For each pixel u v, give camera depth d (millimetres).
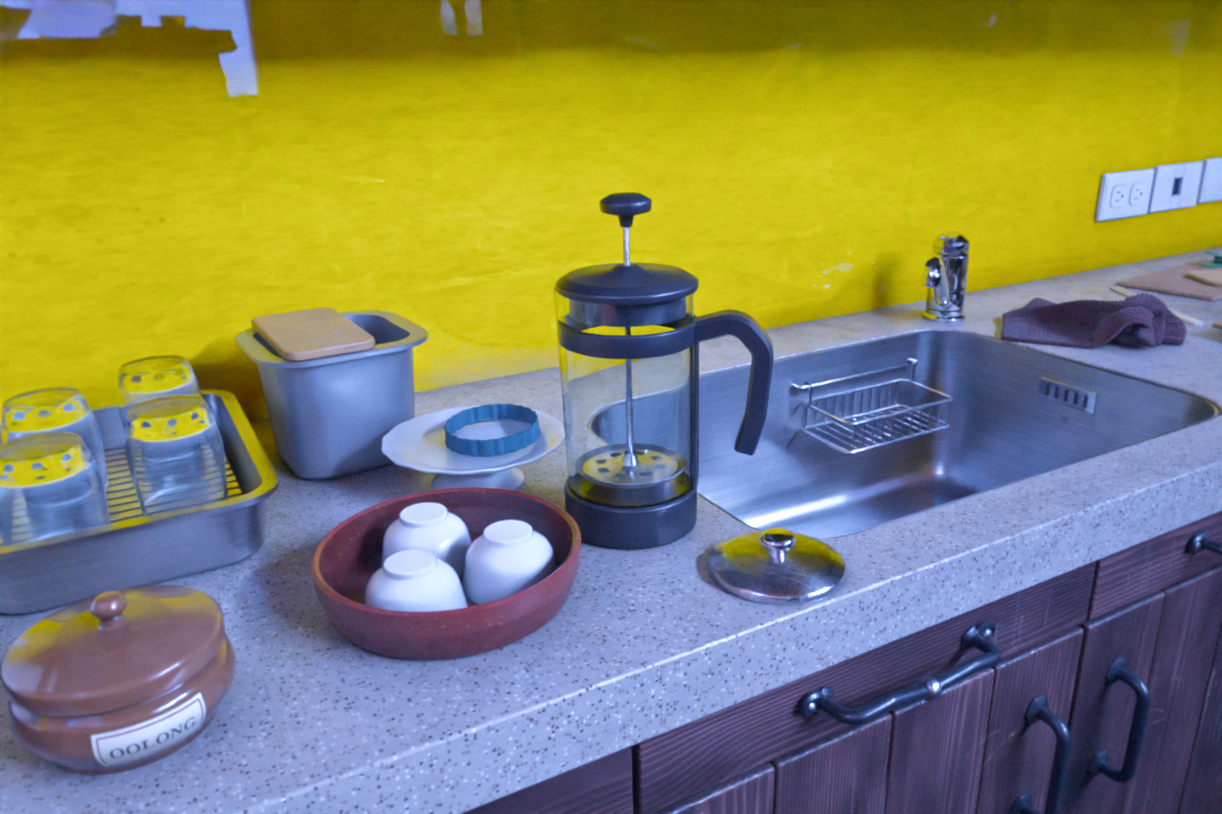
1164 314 1071
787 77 1080
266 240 855
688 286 600
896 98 1167
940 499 1170
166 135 792
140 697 430
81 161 768
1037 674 755
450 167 919
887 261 1240
